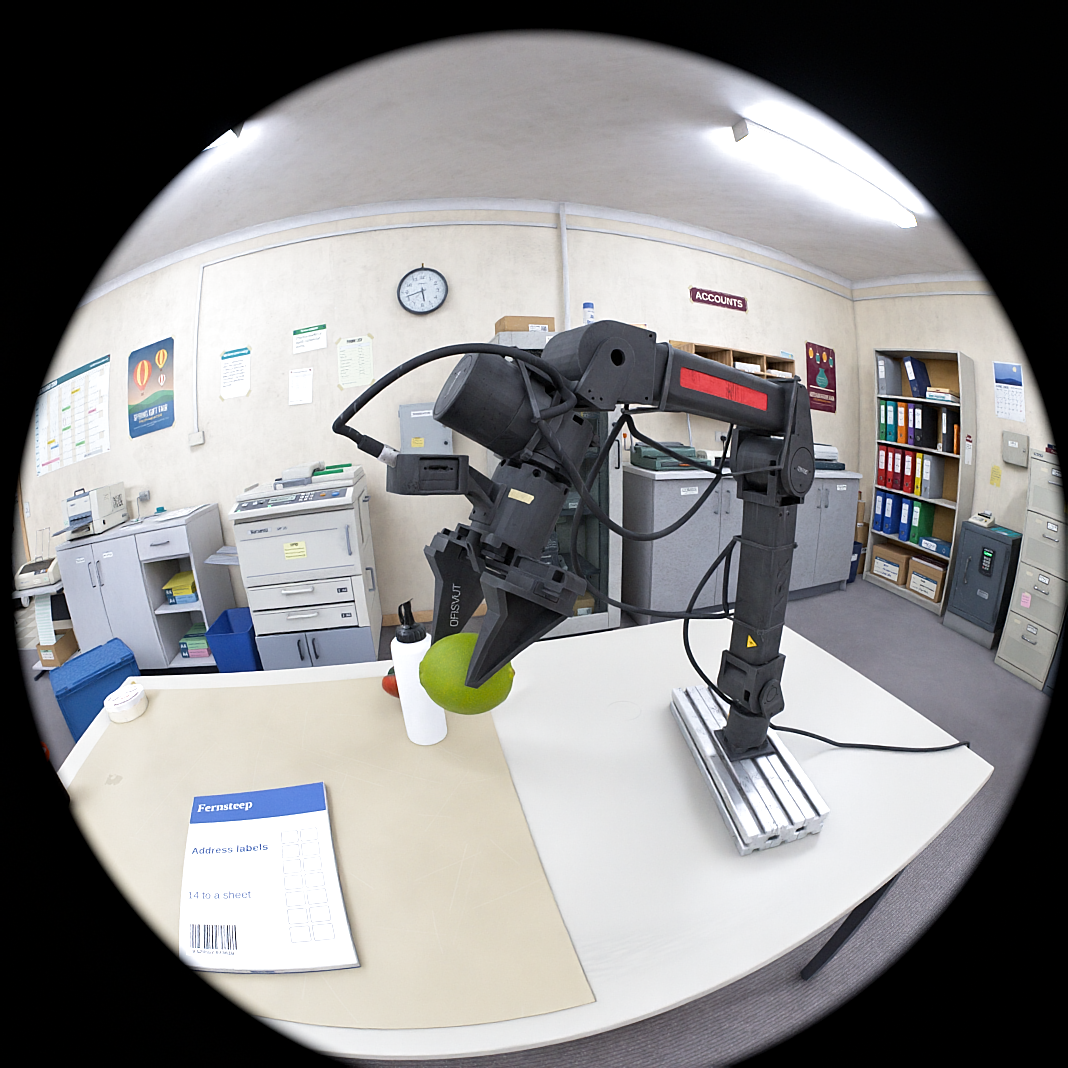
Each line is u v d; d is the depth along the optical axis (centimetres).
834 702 72.0
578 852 49.1
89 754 50.6
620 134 150.8
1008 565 180.8
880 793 48.5
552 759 66.4
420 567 290.2
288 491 199.4
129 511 224.9
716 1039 58.7
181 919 28.7
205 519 222.0
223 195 142.7
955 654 203.8
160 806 46.2
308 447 252.5
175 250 178.1
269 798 52.5
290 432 246.9
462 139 153.6
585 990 30.5
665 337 286.8
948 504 242.7
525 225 243.0
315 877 41.1
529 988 31.0
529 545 33.5
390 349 249.1
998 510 213.7
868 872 36.6
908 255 202.5
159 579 213.1
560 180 206.5
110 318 179.6
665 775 61.3
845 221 191.9
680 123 133.3
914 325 255.3
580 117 137.2
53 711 151.8
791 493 44.9
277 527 196.0
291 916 34.9
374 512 273.8
